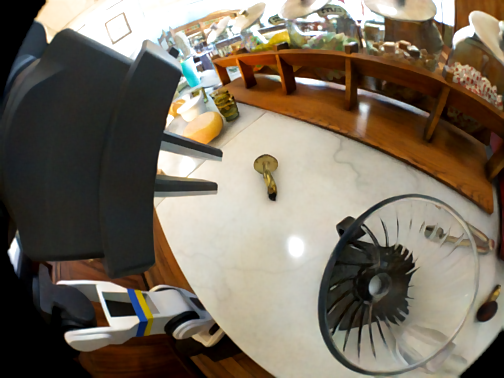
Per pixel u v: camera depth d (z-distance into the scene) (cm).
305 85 40.3
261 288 14.2
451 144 17.4
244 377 35.5
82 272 30.8
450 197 13.7
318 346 8.5
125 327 10.8
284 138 29.2
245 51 39.9
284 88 36.7
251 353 8.7
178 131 43.3
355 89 26.6
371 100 30.0
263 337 10.1
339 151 24.3
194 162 30.9
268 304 12.8
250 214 20.7
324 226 17.5
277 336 10.1
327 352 7.7
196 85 78.3
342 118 27.7
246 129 34.0
